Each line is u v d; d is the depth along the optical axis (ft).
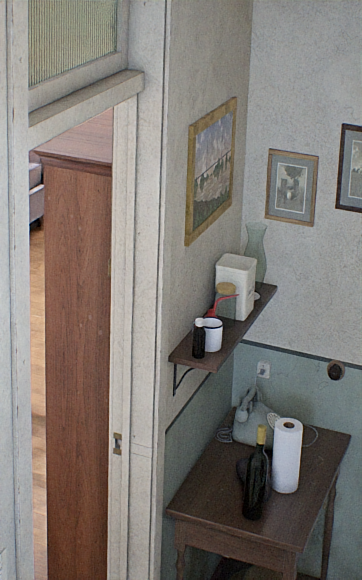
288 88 12.728
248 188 13.296
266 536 11.547
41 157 11.509
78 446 12.468
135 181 10.510
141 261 10.765
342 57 12.365
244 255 13.576
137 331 11.018
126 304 10.931
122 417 11.350
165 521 12.199
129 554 11.890
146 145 10.378
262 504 11.811
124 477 11.563
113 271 10.957
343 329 13.331
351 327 13.281
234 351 14.023
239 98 12.610
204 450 13.121
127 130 10.412
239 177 13.084
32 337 21.984
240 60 12.433
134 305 10.943
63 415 12.425
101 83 9.591
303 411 13.876
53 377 12.326
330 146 12.729
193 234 11.499
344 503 14.023
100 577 12.908
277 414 13.549
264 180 13.182
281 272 13.443
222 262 12.350
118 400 11.354
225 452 13.095
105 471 12.418
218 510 11.958
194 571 13.707
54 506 12.871
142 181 10.506
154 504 11.590
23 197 7.644
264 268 13.519
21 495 8.310
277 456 12.233
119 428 11.452
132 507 11.686
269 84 12.806
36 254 26.230
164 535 12.240
